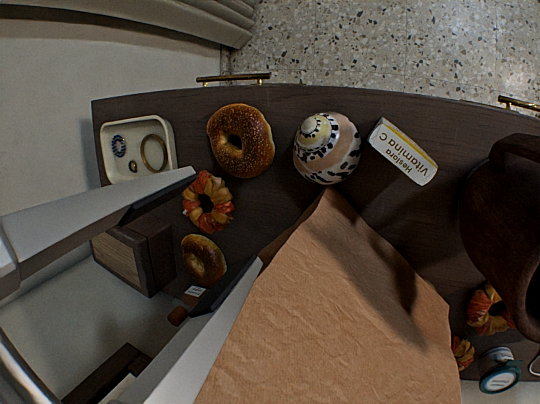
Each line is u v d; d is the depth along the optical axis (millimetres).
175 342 67
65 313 451
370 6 890
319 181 279
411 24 854
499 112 218
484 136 233
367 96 273
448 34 807
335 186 322
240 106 316
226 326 72
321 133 245
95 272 613
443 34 815
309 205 344
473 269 279
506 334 278
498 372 248
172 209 450
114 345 408
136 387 51
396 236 310
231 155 337
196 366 57
